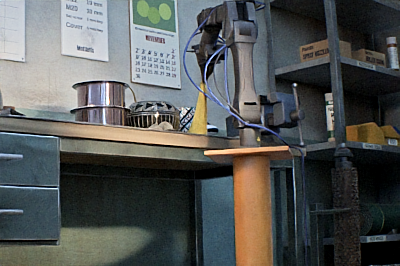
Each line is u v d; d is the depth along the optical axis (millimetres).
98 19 3029
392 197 4058
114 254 2943
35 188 2066
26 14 2840
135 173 2965
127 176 2941
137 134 2296
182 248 3152
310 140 3742
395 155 3632
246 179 2184
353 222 2870
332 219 3779
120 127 2258
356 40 4113
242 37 2281
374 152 3484
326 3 3341
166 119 2622
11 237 2004
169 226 3124
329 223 3761
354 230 2851
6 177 2018
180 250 3144
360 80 3694
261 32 3619
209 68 2657
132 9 3140
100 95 2512
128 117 2655
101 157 2653
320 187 3748
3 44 2756
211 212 3274
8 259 2670
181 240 3154
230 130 2752
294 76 3605
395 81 3715
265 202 2177
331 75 3302
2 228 1992
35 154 2079
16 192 2030
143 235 3038
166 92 3203
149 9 3196
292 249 2709
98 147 2227
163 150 2372
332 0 3334
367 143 3364
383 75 3579
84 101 2531
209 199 3275
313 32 3874
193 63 3318
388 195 4080
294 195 2723
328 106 3418
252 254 2151
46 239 2067
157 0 3230
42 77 2849
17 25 2801
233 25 2289
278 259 3475
